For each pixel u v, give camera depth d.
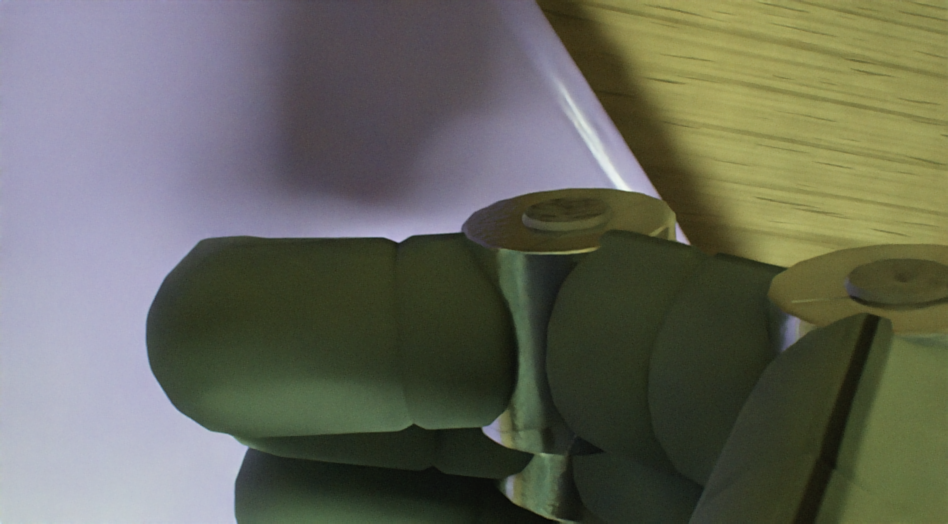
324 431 0.134
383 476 0.164
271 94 0.185
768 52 0.209
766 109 0.212
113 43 0.178
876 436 0.096
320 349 0.129
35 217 0.184
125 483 0.201
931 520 0.091
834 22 0.209
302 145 0.188
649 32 0.204
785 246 0.221
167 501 0.203
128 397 0.196
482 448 0.152
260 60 0.183
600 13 0.201
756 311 0.116
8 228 0.184
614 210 0.133
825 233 0.222
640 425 0.122
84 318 0.190
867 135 0.217
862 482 0.092
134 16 0.177
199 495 0.204
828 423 0.094
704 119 0.211
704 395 0.116
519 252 0.127
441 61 0.188
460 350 0.129
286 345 0.129
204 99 0.183
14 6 0.174
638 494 0.145
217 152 0.186
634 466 0.144
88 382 0.194
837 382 0.099
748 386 0.114
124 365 0.194
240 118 0.185
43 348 0.191
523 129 0.193
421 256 0.130
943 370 0.104
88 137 0.182
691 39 0.206
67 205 0.184
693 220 0.216
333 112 0.187
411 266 0.130
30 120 0.179
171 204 0.187
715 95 0.210
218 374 0.130
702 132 0.211
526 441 0.131
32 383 0.192
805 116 0.214
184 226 0.189
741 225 0.218
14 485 0.197
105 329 0.192
